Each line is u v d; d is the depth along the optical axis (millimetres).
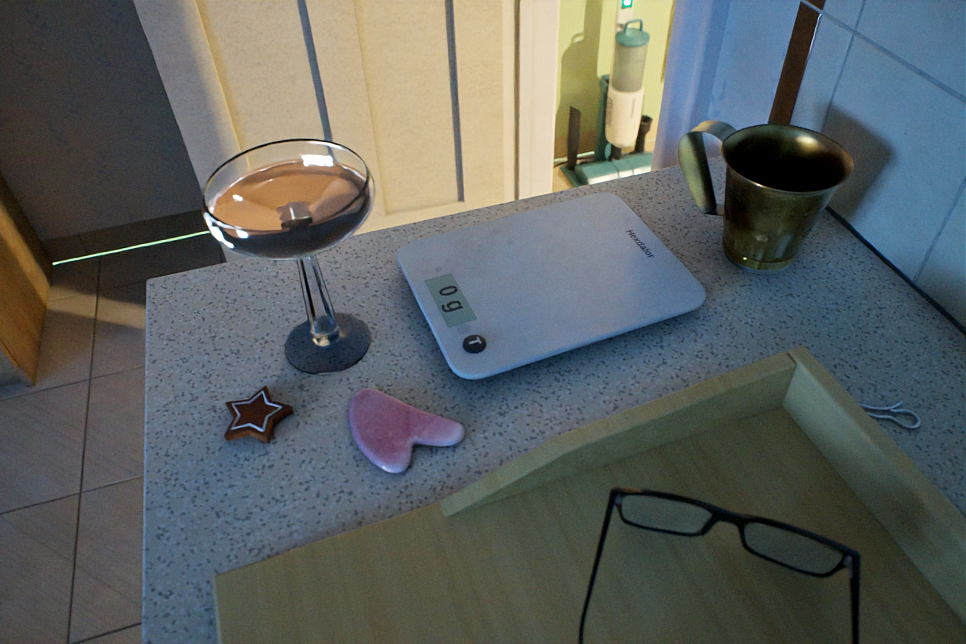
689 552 434
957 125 542
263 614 416
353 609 416
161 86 1863
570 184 2298
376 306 619
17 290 1803
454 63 1598
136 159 1969
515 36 1626
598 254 630
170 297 635
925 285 606
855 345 571
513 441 517
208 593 444
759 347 573
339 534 469
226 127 1550
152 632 428
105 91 1829
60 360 1827
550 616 410
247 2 1406
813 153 612
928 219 588
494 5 1519
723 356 567
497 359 548
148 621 433
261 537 470
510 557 435
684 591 418
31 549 1461
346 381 561
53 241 2050
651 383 550
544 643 399
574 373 560
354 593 423
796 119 710
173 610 437
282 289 638
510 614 411
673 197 716
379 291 632
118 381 1771
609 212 672
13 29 1678
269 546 465
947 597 405
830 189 561
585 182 2248
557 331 567
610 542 440
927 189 582
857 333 580
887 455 425
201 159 1584
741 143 616
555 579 425
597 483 470
